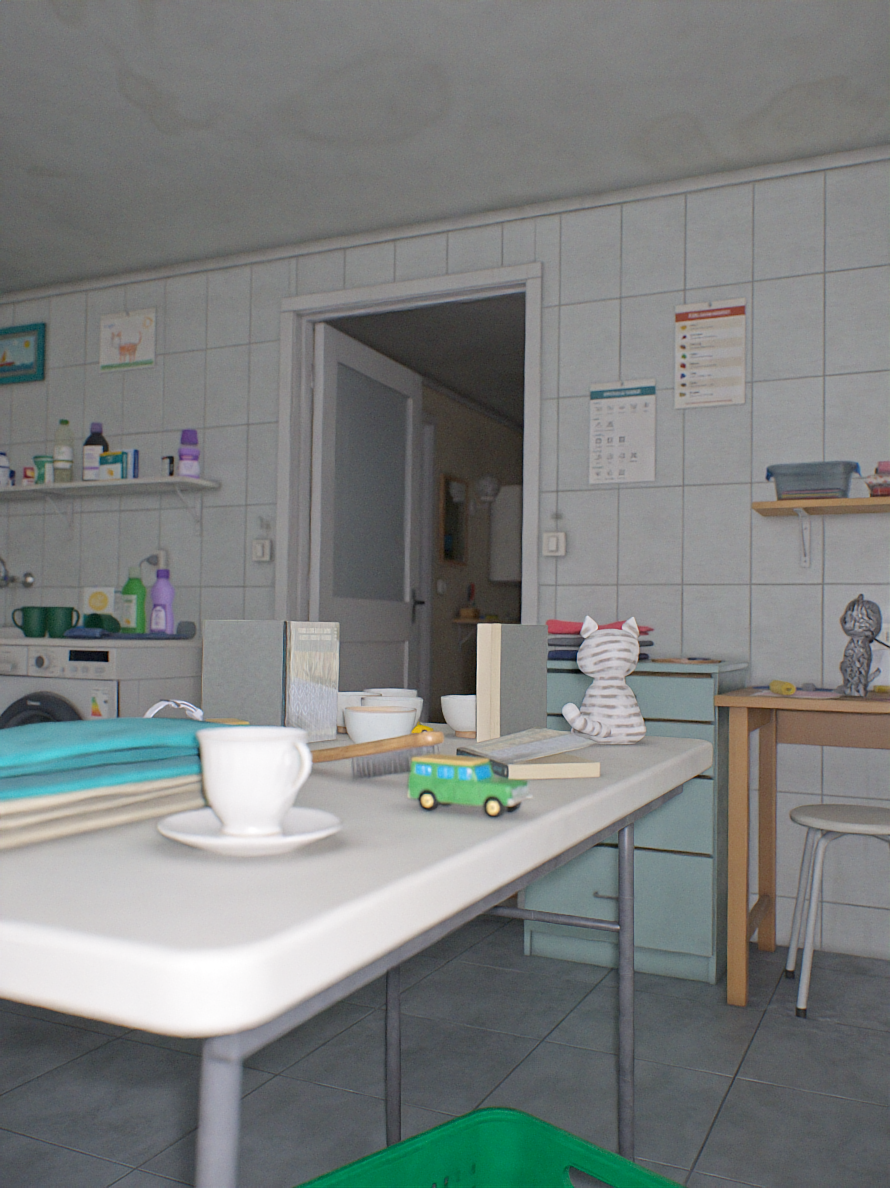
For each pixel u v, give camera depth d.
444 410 6.054
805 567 3.048
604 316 3.334
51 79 2.700
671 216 3.253
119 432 4.175
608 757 1.318
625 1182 1.167
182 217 3.596
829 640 3.014
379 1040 2.288
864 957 2.938
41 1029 2.320
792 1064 2.196
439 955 2.895
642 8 2.353
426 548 5.864
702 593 3.172
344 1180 1.143
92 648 3.364
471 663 6.409
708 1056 2.230
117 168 3.219
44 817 0.742
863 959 2.920
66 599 4.264
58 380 4.324
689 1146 1.836
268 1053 2.208
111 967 0.513
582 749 1.404
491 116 2.857
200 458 3.999
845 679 2.604
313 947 0.553
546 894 2.868
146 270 4.129
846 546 3.003
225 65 2.619
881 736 2.883
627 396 3.289
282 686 1.332
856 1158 1.803
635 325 3.290
